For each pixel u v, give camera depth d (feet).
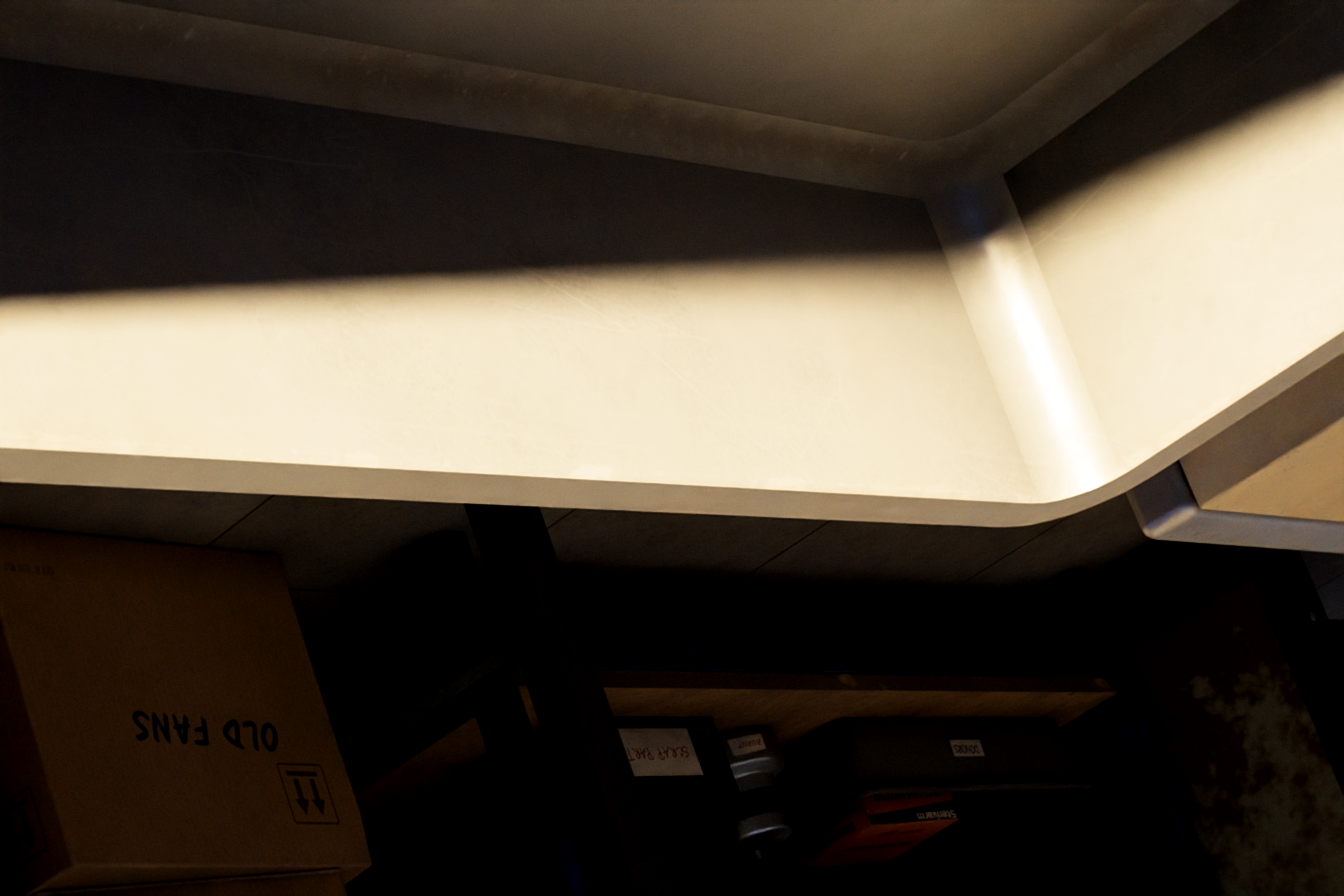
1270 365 1.654
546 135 1.545
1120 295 1.710
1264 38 1.651
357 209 1.431
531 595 8.361
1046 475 1.717
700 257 1.590
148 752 8.061
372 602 9.379
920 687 10.345
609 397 1.497
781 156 1.666
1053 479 1.718
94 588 8.198
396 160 1.463
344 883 8.553
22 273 1.277
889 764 10.332
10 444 1.238
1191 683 11.209
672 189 1.597
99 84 1.351
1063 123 1.728
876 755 10.309
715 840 9.992
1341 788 10.806
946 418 1.679
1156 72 1.693
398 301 1.425
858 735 10.299
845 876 11.212
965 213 1.758
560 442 1.461
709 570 10.099
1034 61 1.691
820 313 1.640
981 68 1.678
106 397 1.281
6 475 1.259
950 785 10.468
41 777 7.768
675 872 9.871
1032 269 1.744
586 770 8.212
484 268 1.474
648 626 10.377
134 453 1.282
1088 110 1.719
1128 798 11.343
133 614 8.263
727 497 1.547
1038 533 10.868
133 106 1.360
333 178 1.428
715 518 9.708
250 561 8.712
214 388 1.325
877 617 11.091
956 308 1.728
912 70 1.654
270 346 1.358
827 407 1.611
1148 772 11.086
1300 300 1.642
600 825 8.173
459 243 1.469
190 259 1.346
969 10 1.616
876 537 10.350
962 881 11.765
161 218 1.344
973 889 11.733
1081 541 11.104
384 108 1.470
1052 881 11.522
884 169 1.726
